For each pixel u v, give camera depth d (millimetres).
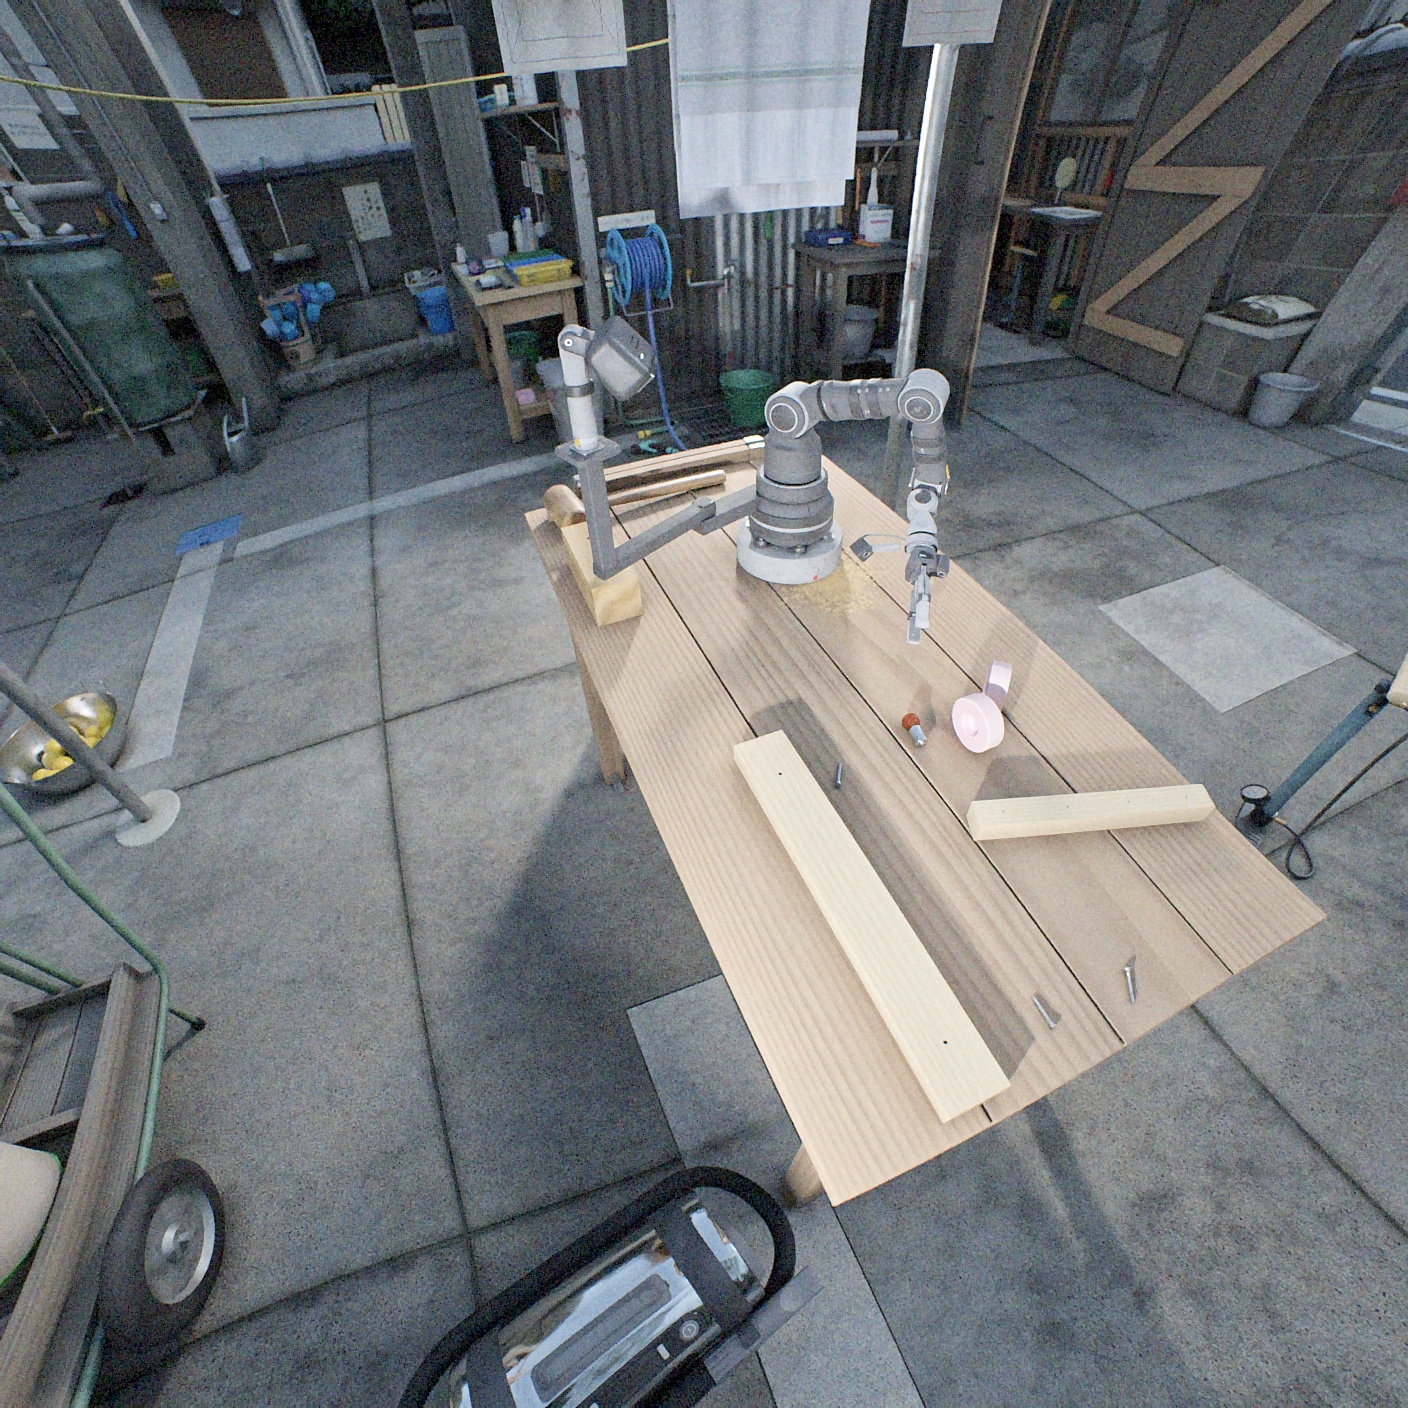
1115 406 3408
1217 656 1987
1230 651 1999
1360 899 1387
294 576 2626
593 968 1447
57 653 2418
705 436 3227
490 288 2841
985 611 1004
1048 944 643
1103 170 3788
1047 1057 566
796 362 3475
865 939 642
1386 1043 1181
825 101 965
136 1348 871
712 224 2828
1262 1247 988
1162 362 3461
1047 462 2926
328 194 4182
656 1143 1190
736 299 3119
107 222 3752
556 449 775
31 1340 839
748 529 1103
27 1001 1164
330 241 4380
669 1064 1295
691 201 1049
